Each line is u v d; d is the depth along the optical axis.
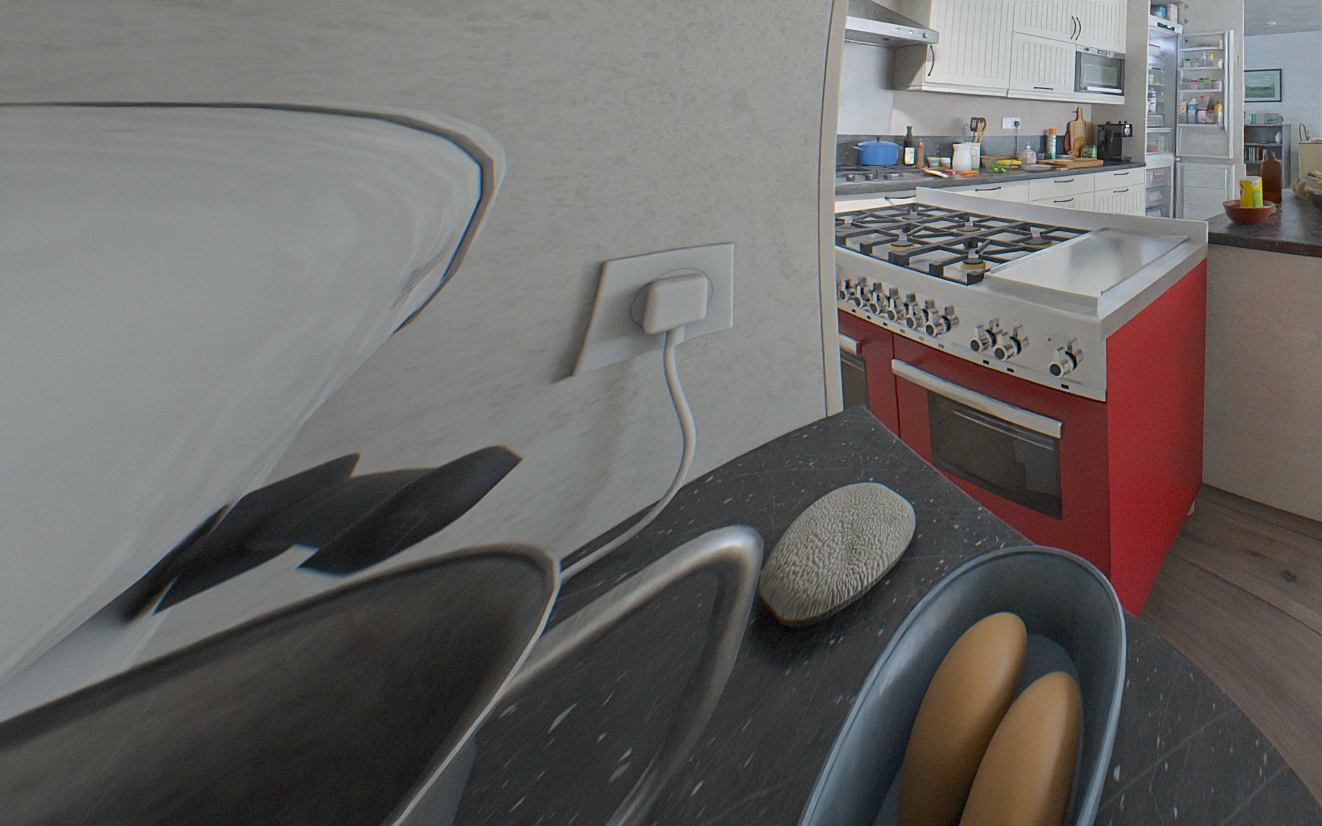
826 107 0.469
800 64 0.446
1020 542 0.296
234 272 0.074
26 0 0.214
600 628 0.124
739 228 0.377
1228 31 4.280
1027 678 0.213
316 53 0.239
